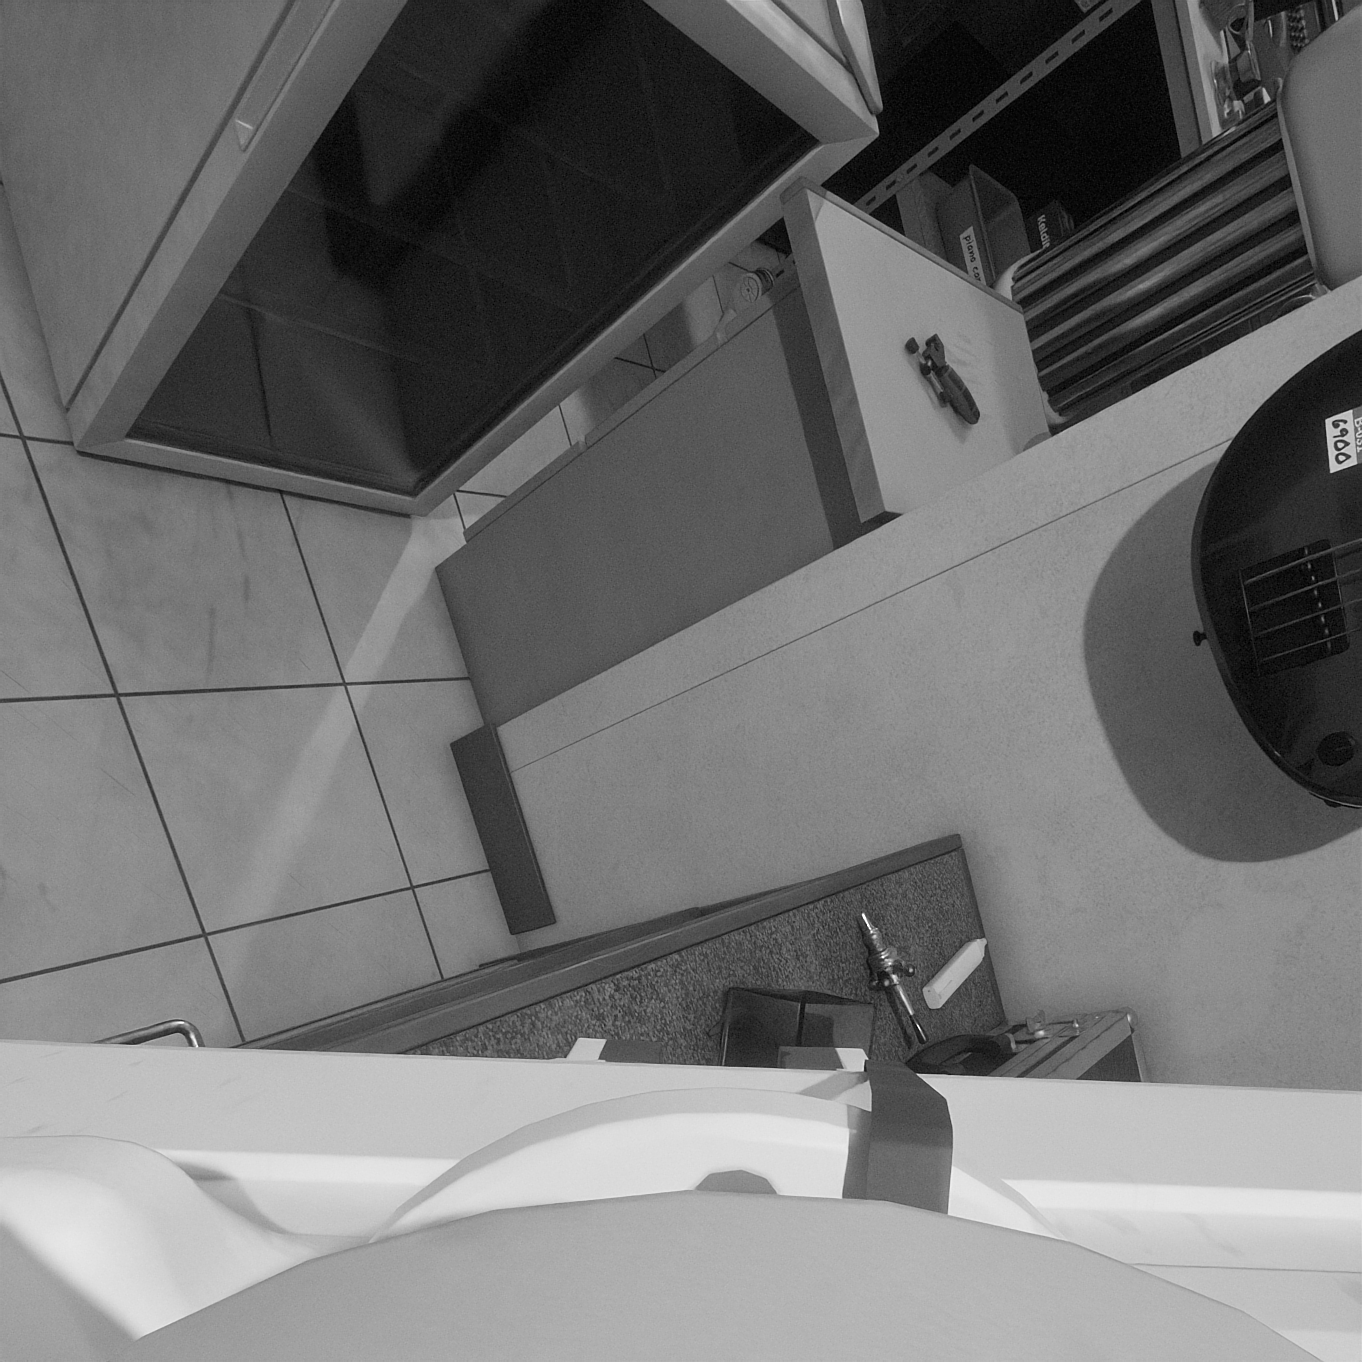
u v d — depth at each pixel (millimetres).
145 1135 90
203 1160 87
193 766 1241
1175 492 835
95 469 1195
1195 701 872
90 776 1154
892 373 1041
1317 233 1321
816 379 1070
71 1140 59
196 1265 58
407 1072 112
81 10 948
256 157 829
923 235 2030
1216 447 807
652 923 1132
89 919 1137
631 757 1310
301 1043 816
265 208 882
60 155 1036
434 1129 94
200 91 851
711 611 1243
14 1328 52
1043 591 924
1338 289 732
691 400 1173
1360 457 648
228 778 1272
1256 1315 65
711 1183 88
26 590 1127
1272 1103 114
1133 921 963
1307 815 844
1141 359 1523
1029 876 1015
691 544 1233
